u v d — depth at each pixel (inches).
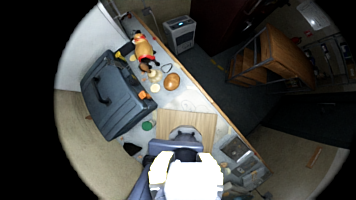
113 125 8.50
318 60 33.47
